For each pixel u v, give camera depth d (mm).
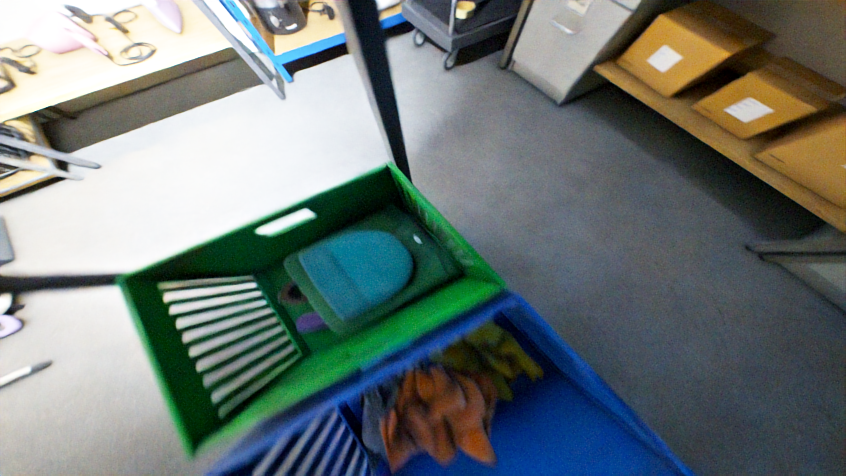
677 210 745
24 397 596
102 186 788
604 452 259
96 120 877
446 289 403
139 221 746
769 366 606
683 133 838
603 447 264
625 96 895
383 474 364
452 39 769
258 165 809
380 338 298
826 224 720
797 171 552
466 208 752
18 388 602
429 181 784
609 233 722
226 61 969
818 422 568
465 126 855
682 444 556
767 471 539
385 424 280
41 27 582
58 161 820
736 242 710
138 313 252
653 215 740
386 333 300
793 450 551
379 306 367
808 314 645
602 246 710
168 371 238
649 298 661
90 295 675
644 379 599
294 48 823
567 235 721
